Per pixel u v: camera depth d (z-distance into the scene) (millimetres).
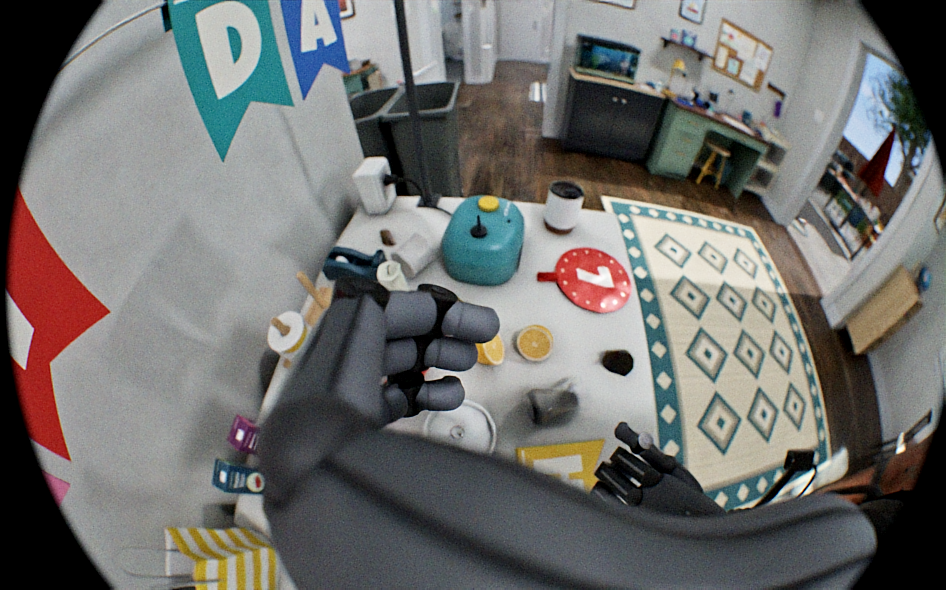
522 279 585
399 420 420
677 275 1513
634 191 2038
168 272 237
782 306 1334
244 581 151
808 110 1107
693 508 114
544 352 456
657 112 1820
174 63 137
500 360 460
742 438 900
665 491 129
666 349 1233
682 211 1905
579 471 360
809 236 1872
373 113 1251
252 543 232
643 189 2065
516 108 3145
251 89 144
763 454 816
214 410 316
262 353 454
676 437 973
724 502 736
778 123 1598
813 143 1191
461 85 3949
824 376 957
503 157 2313
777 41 906
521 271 598
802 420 845
